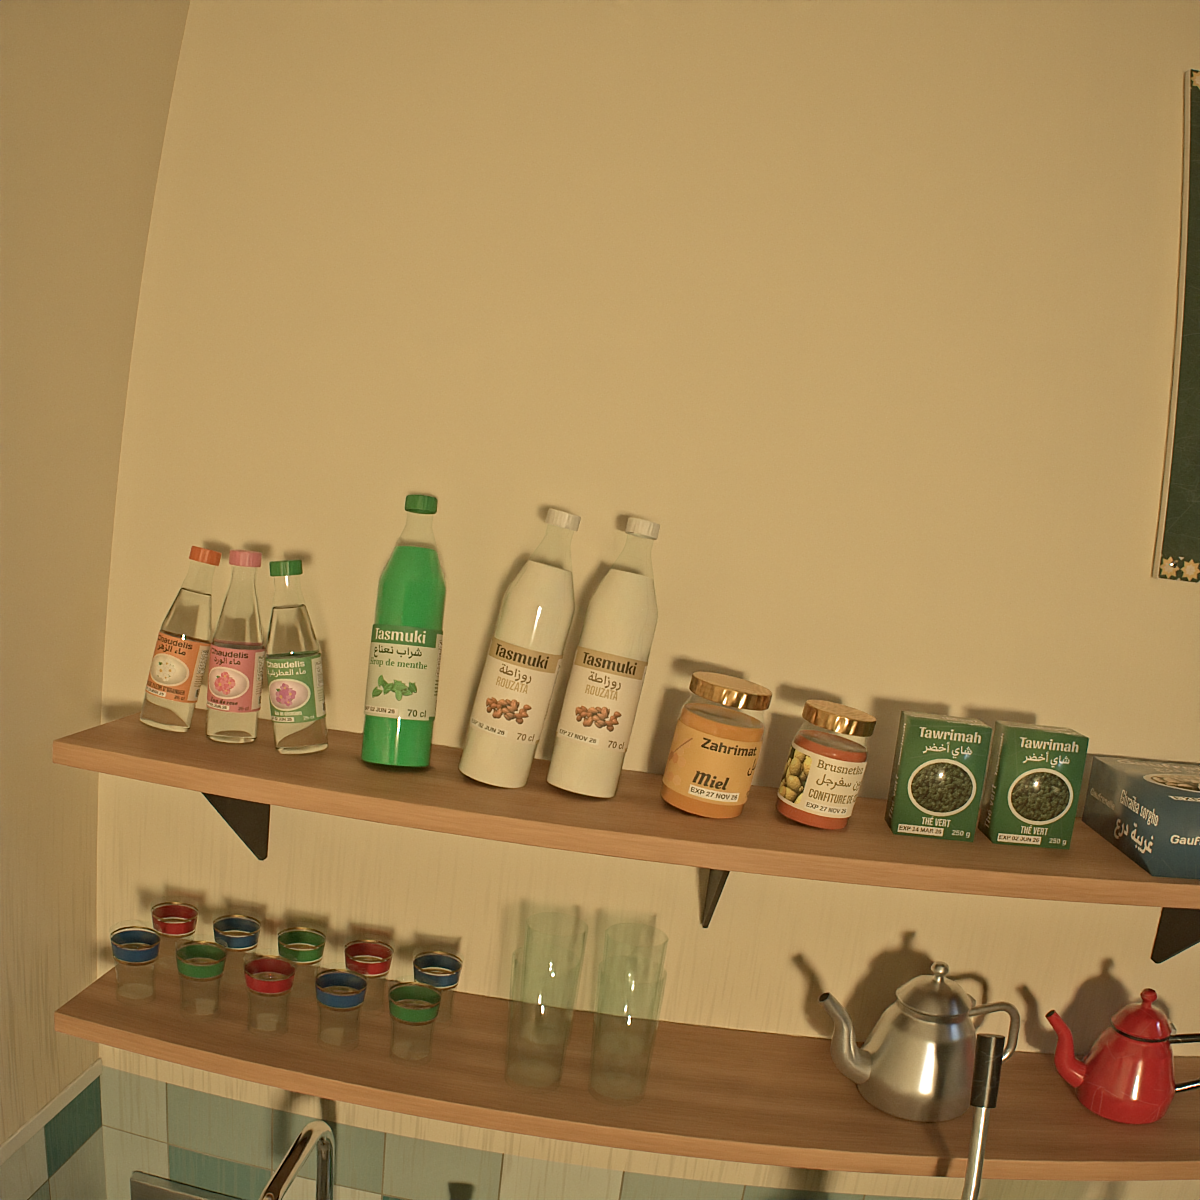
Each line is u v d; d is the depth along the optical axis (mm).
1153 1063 928
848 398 1087
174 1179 1202
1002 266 1066
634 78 1092
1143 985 1083
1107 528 1068
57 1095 1093
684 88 1087
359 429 1135
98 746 933
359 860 1156
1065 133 1052
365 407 1133
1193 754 1068
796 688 1105
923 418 1081
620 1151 1146
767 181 1084
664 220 1096
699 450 1103
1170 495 1044
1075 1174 860
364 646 1145
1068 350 1063
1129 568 1067
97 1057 1197
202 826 1172
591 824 898
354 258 1127
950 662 1089
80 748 926
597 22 1092
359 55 1117
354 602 1143
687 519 1108
